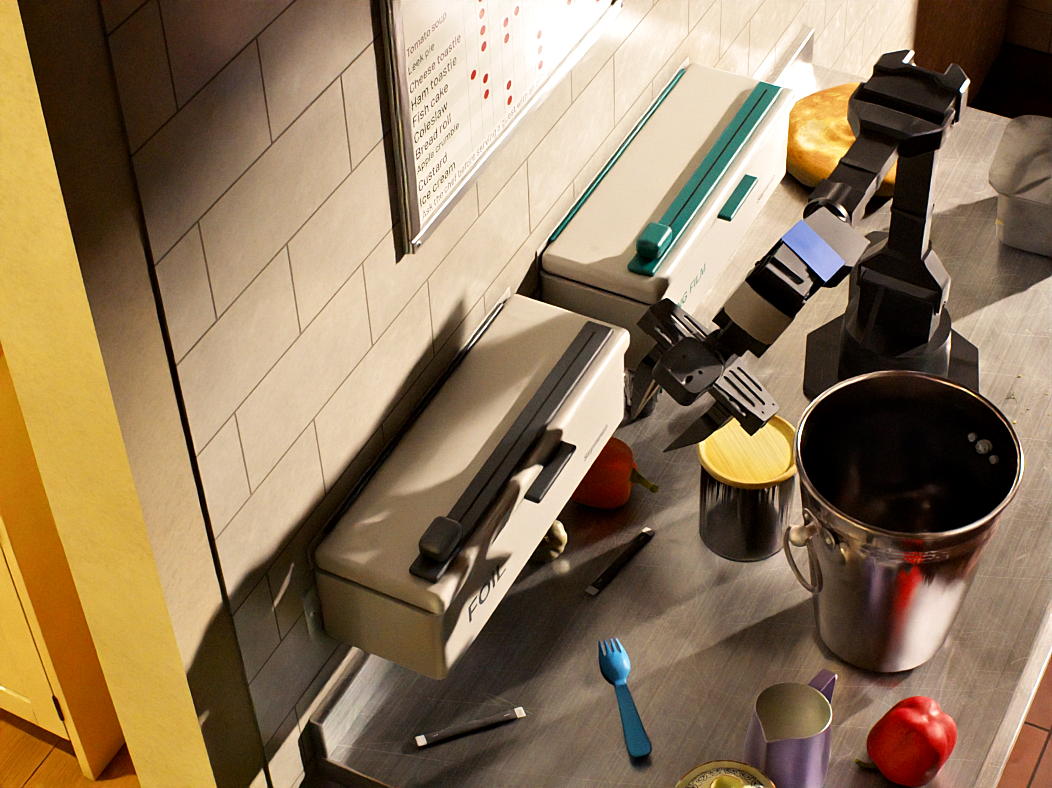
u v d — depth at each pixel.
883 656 1.933
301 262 1.585
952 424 1.918
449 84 1.718
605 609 2.043
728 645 2.003
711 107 2.213
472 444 1.849
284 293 1.576
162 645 1.612
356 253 1.670
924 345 2.192
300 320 1.615
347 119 1.580
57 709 2.842
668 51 2.218
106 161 1.296
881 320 2.212
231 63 1.394
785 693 1.858
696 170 2.120
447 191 1.784
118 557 1.547
